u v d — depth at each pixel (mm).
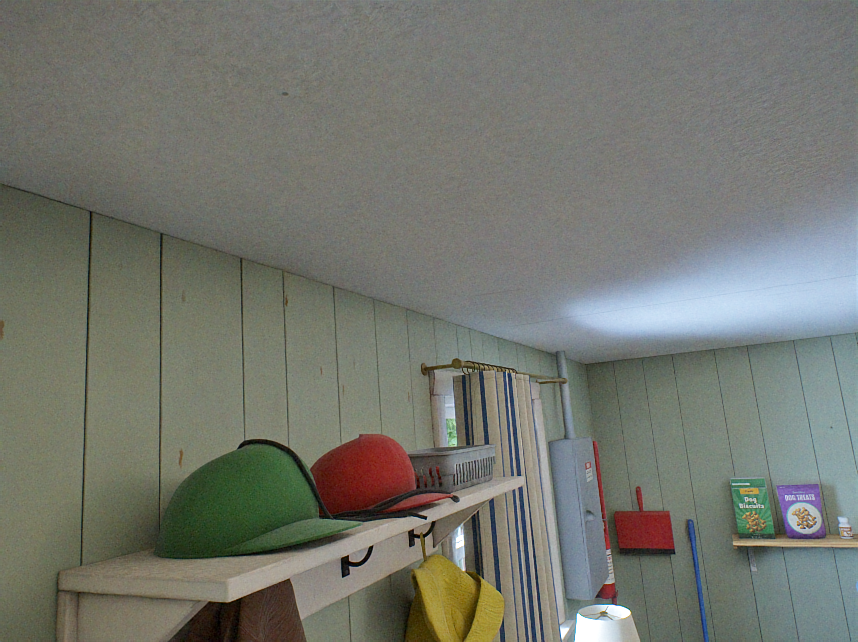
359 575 1077
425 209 805
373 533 741
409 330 1444
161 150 591
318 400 1076
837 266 1354
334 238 894
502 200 794
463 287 1273
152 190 680
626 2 431
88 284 709
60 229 685
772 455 2879
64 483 646
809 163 751
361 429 1189
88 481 671
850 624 2664
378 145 616
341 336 1174
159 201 712
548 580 1591
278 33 435
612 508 3170
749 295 1629
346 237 893
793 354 2895
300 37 441
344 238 897
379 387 1277
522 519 1502
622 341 2436
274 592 781
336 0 406
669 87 548
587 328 2003
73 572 615
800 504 2704
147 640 571
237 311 924
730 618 2869
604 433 3238
